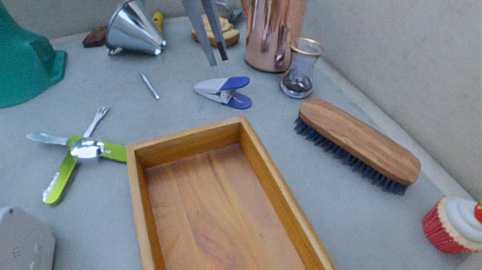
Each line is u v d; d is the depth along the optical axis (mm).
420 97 320
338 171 296
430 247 224
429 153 327
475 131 256
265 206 247
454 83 267
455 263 211
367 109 395
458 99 267
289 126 349
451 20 248
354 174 293
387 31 342
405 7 300
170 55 486
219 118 353
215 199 250
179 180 264
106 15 583
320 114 309
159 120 345
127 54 489
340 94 418
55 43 536
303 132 342
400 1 304
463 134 271
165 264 199
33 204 236
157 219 230
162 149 258
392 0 315
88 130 316
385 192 275
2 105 347
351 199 267
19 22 497
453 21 246
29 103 362
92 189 257
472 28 229
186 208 241
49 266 187
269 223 234
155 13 609
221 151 296
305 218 196
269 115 364
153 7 623
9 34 313
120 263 204
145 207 208
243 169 279
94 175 271
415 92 326
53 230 218
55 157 285
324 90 423
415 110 334
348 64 450
